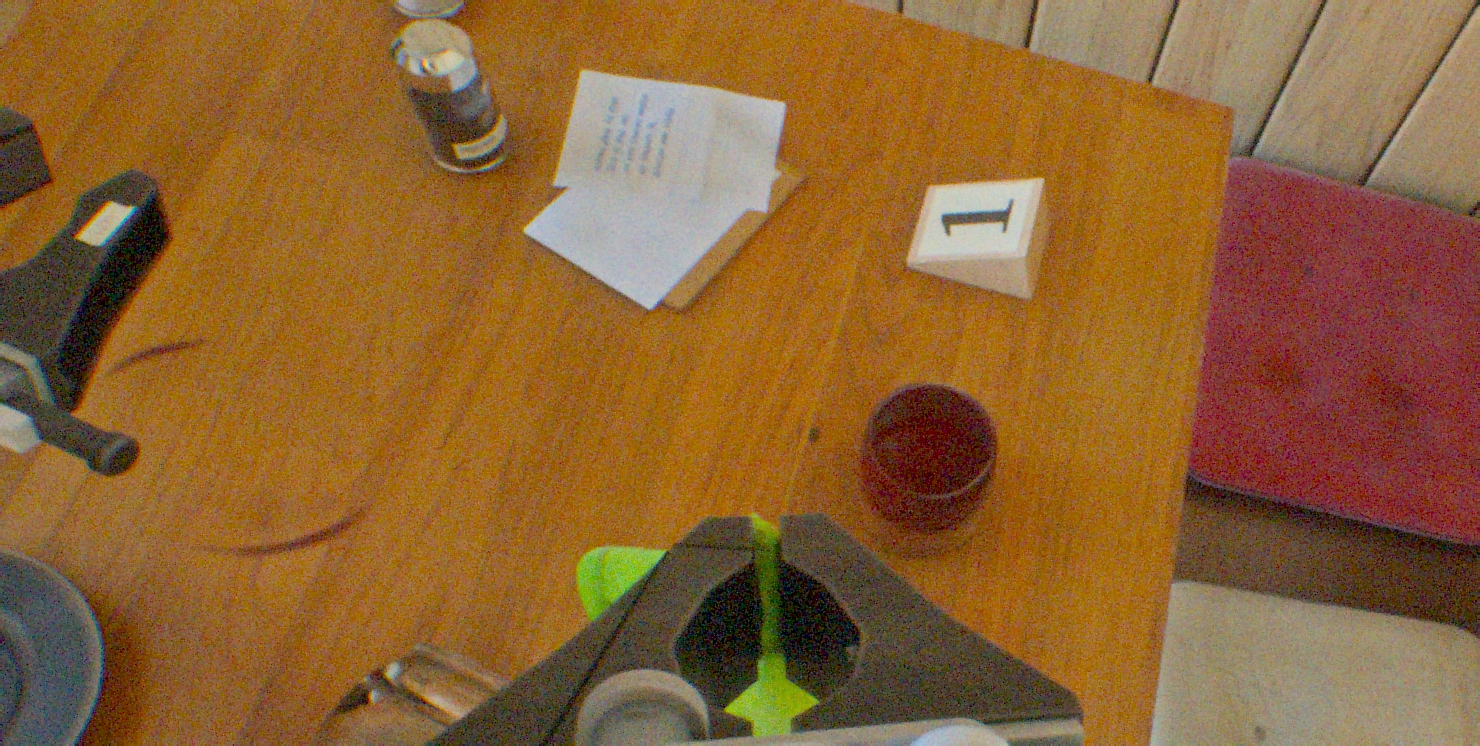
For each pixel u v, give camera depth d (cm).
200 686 56.0
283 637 57.6
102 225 37.4
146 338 61.7
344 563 59.5
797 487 66.1
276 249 65.0
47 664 53.5
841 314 70.8
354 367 63.4
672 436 65.7
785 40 77.7
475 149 67.4
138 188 38.8
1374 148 120.2
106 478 58.7
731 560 21.3
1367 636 98.8
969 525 63.2
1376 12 105.3
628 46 74.9
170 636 56.6
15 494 57.5
